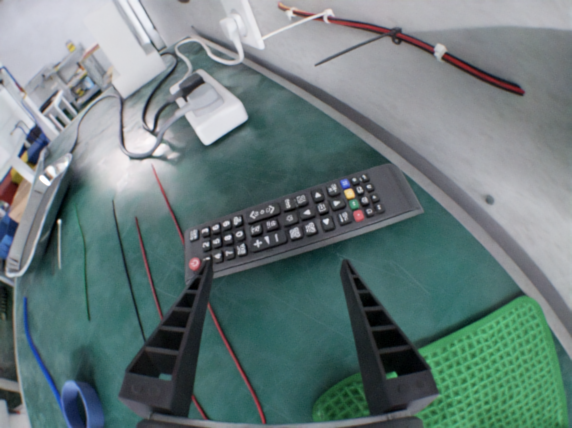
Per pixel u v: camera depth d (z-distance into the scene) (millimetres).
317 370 158
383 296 172
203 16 459
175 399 79
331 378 153
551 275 119
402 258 182
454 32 103
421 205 197
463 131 147
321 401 141
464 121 141
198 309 123
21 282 303
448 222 184
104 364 195
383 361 100
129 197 303
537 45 62
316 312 180
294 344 172
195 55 502
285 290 194
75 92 3175
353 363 155
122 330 210
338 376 153
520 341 119
